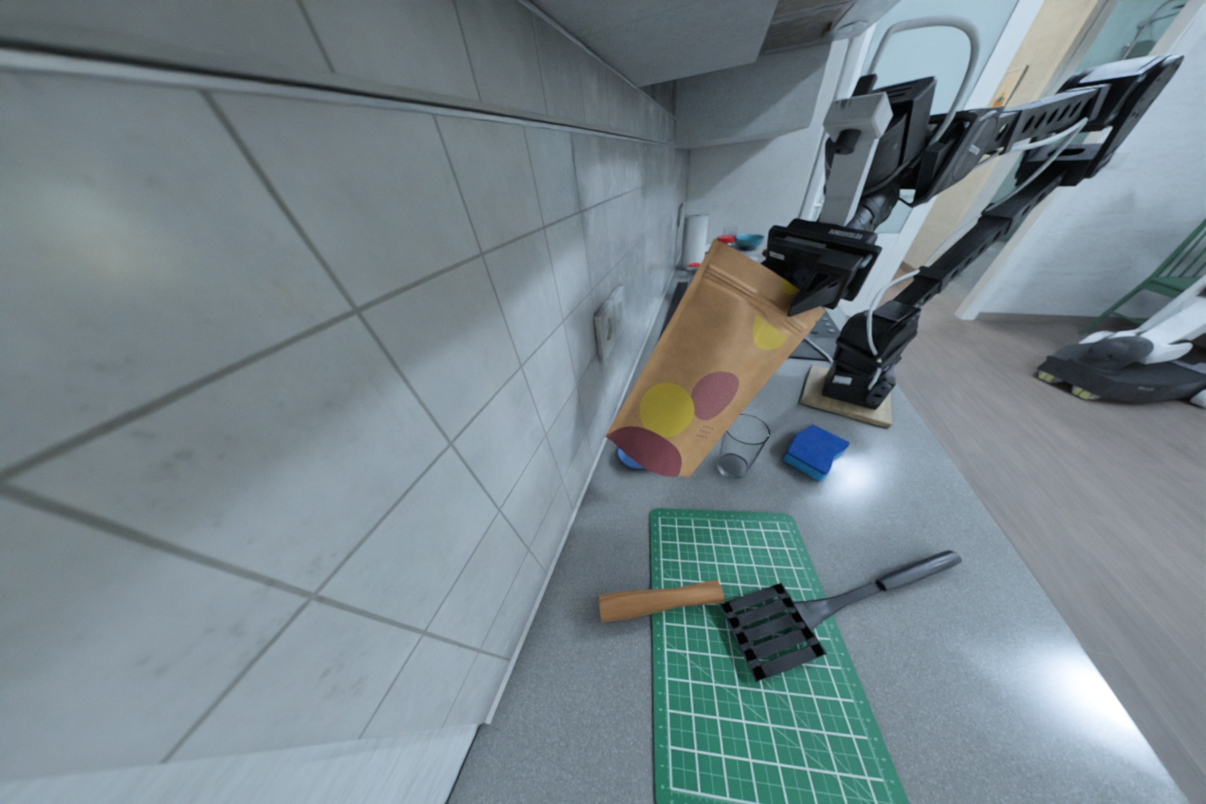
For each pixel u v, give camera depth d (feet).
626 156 1.529
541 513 1.137
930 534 1.221
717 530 1.350
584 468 1.578
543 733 0.911
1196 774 2.097
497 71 0.607
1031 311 7.116
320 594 0.425
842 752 0.801
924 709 0.846
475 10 0.532
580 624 1.134
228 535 0.324
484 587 0.833
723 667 0.979
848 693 0.890
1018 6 4.474
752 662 0.953
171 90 0.248
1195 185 5.061
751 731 0.857
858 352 1.603
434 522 0.623
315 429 0.394
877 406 1.747
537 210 0.826
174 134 0.253
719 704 0.911
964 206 8.491
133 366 0.252
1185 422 4.481
